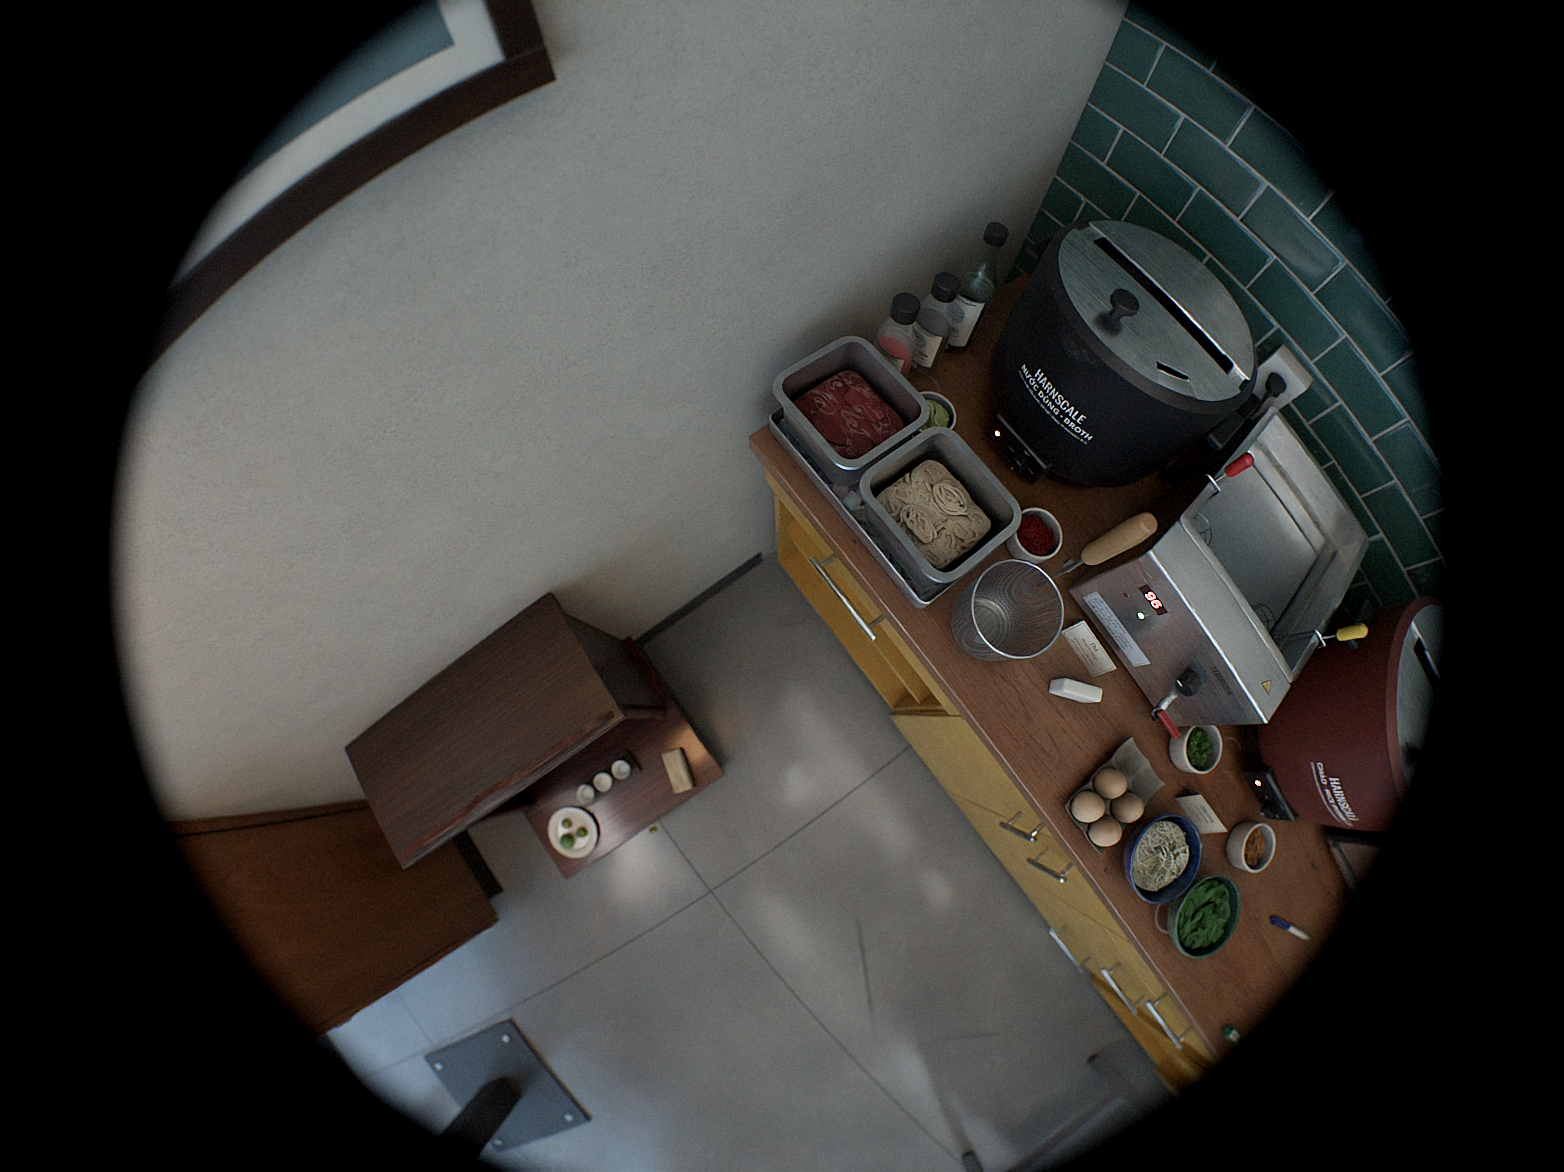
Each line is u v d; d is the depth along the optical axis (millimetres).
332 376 342
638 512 904
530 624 900
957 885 1399
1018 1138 1121
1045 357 586
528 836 1436
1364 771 415
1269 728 585
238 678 496
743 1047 1257
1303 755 514
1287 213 461
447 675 872
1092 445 617
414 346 379
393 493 491
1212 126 470
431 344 390
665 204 426
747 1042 1262
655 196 412
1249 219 515
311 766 796
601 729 851
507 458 578
